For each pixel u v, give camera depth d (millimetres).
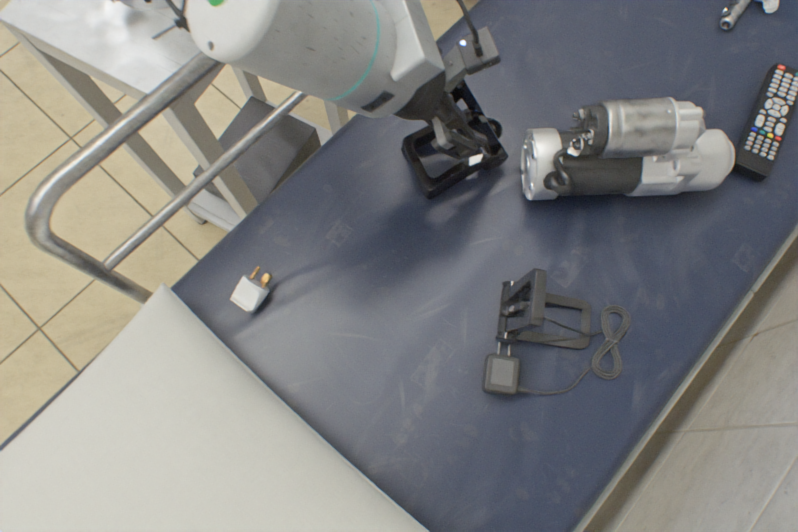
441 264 740
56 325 1529
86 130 1729
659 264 738
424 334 709
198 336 643
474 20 870
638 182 711
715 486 667
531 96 824
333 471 589
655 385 690
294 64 425
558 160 678
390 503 597
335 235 753
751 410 730
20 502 559
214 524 541
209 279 734
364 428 673
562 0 883
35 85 1782
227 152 728
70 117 1743
